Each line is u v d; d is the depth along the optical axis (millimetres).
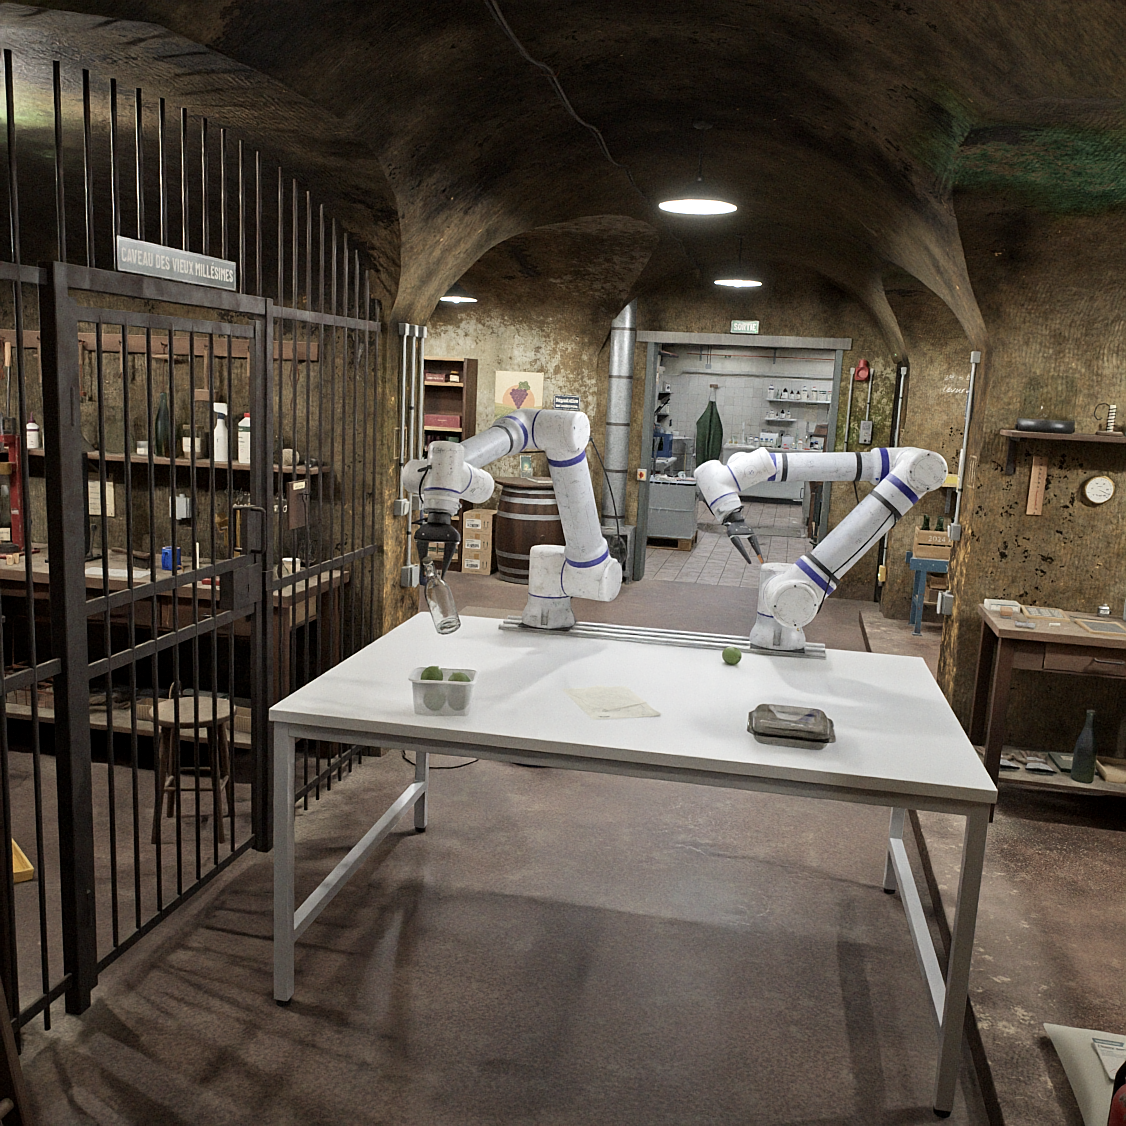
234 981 3156
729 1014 3108
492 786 4749
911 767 2666
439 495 2870
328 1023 2974
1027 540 4709
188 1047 2841
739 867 4063
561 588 3827
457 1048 2891
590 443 9746
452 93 3559
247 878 3791
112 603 2971
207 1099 2644
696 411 17664
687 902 3769
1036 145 3253
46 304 2622
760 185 5744
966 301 4698
